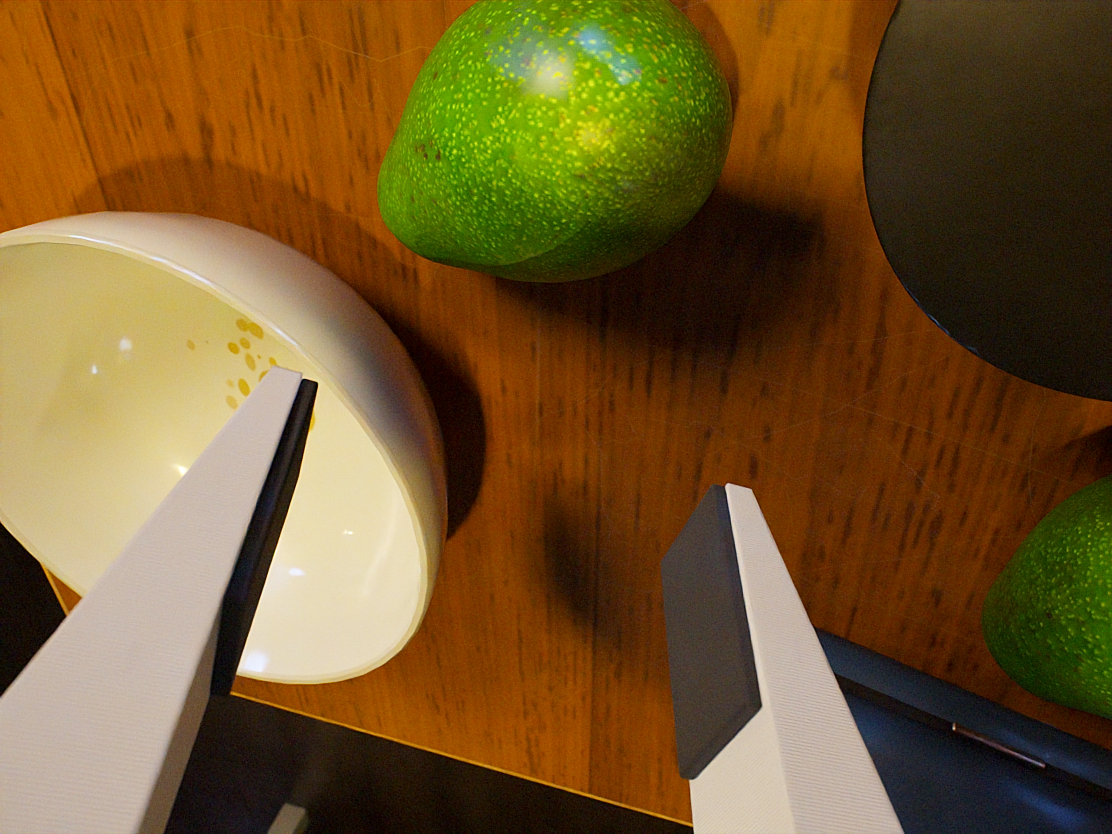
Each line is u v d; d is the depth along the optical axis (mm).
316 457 290
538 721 356
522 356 254
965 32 119
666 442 256
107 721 69
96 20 232
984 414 222
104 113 248
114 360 279
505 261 175
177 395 288
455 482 291
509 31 153
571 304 239
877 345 219
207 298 261
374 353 212
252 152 241
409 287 251
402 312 257
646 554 284
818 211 205
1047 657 200
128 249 190
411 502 210
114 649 73
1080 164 124
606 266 176
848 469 243
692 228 216
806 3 181
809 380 231
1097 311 135
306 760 2032
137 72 237
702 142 157
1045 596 197
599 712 341
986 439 225
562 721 351
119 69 238
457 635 339
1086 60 116
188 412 291
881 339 218
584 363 249
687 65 152
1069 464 223
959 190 130
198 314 267
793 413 238
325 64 220
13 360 258
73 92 247
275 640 284
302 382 104
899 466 238
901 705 264
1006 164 126
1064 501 210
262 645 284
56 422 277
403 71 215
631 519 278
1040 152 124
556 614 315
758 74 191
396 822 2078
